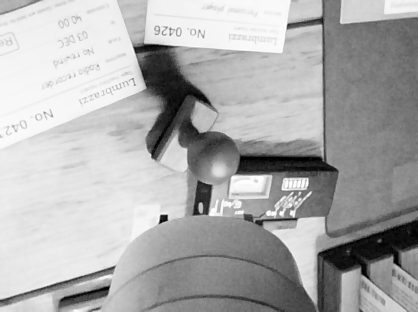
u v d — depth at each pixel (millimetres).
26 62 329
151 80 366
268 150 423
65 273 387
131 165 380
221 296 147
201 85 382
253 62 393
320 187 423
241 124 405
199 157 323
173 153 372
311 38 406
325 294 480
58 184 363
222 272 157
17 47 324
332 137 441
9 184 350
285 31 395
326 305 483
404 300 476
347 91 432
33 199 360
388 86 447
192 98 366
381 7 418
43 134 349
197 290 149
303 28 400
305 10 396
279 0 383
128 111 367
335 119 436
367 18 416
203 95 385
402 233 498
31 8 320
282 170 404
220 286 150
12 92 331
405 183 491
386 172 477
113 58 350
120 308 156
